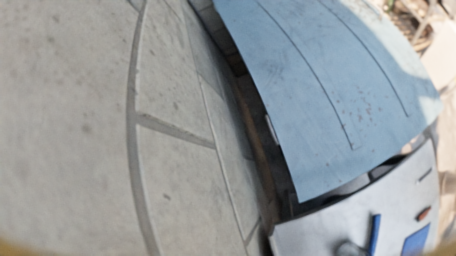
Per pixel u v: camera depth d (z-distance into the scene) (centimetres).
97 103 10.0
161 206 12.7
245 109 116.3
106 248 6.1
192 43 45.5
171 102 21.5
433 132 62.1
